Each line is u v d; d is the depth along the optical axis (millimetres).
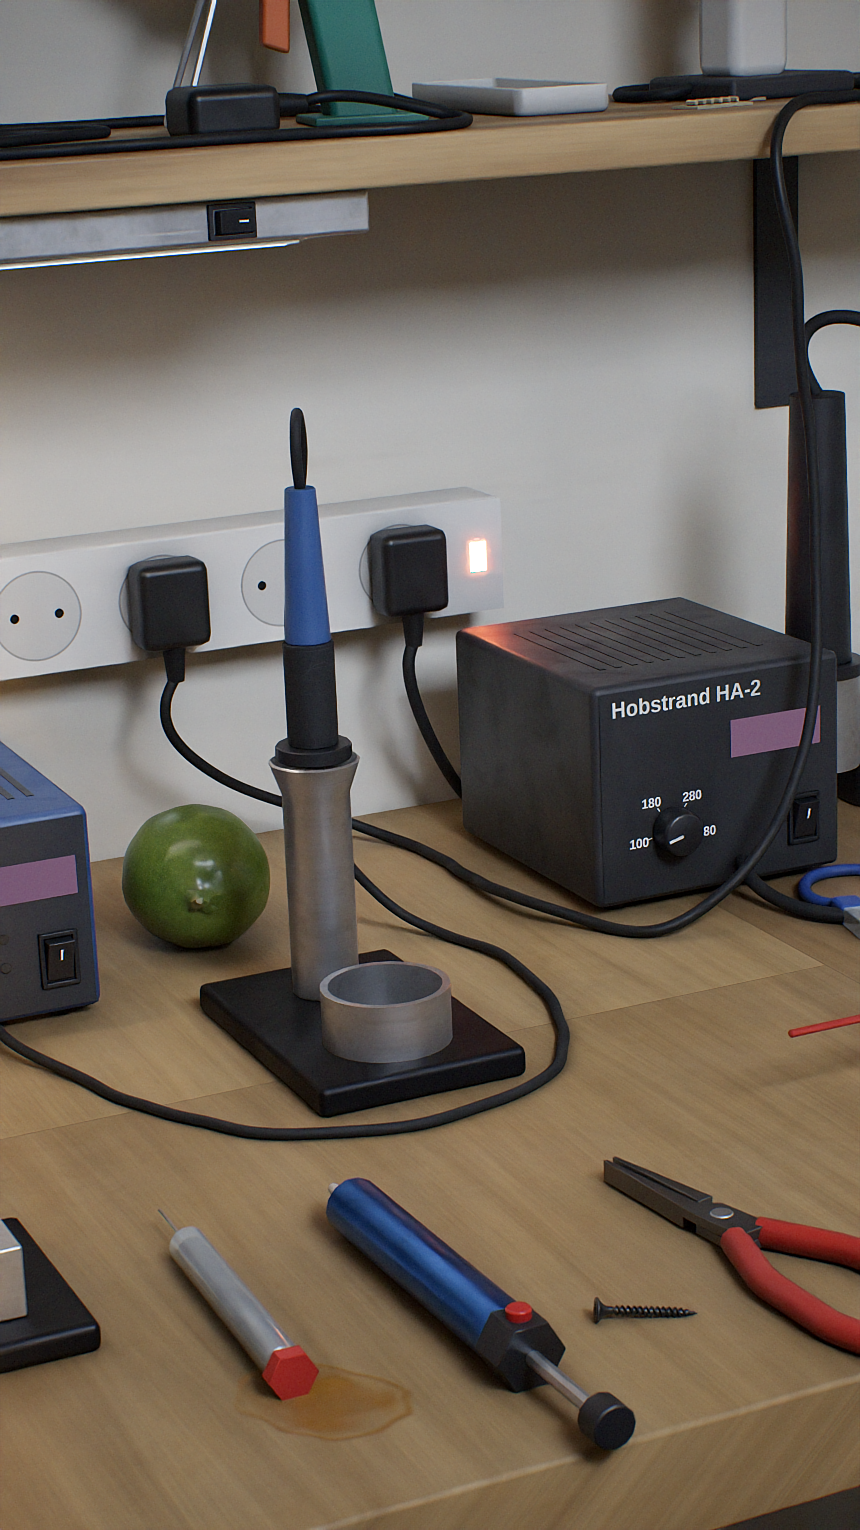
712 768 1230
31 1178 988
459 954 1192
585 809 1219
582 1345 855
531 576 1403
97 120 1229
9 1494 784
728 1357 844
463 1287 854
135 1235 941
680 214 1389
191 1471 792
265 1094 1053
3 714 1302
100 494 1296
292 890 1103
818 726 1248
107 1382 844
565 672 1226
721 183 1394
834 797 1261
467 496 1345
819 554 1211
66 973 1126
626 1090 1043
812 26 1395
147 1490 783
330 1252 923
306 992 1112
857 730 1324
